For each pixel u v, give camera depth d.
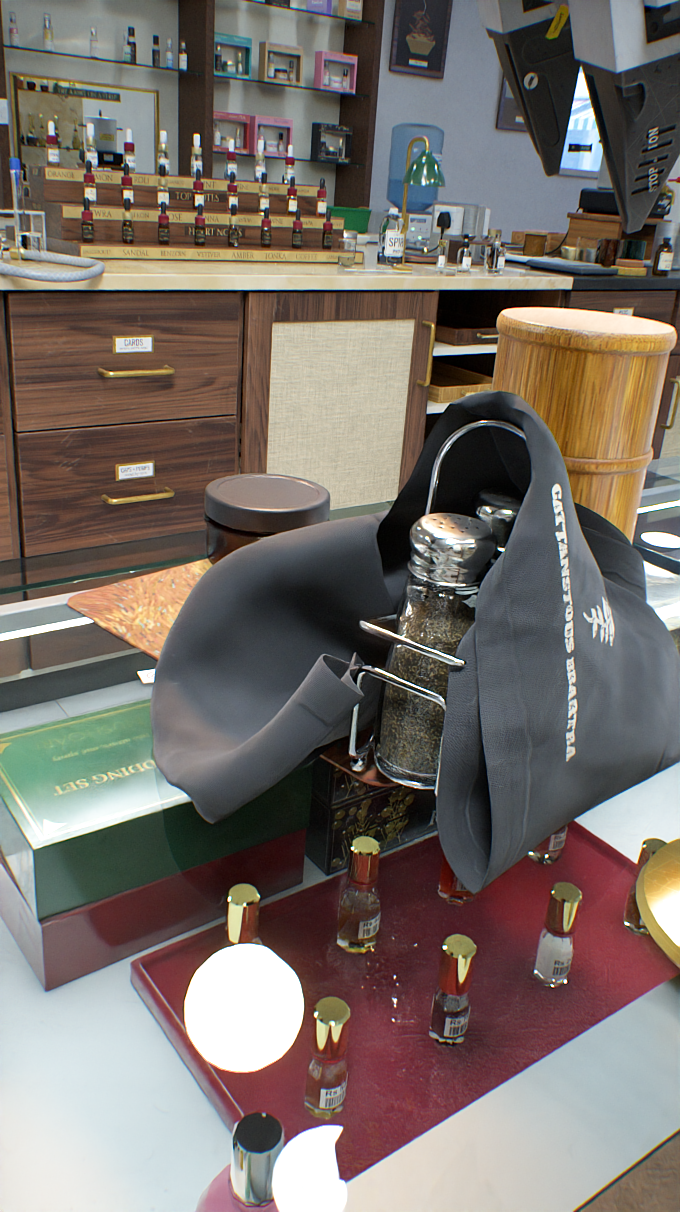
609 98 0.319
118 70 4.266
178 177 2.294
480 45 5.308
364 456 2.396
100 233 2.147
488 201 5.725
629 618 0.471
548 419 0.484
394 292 2.263
